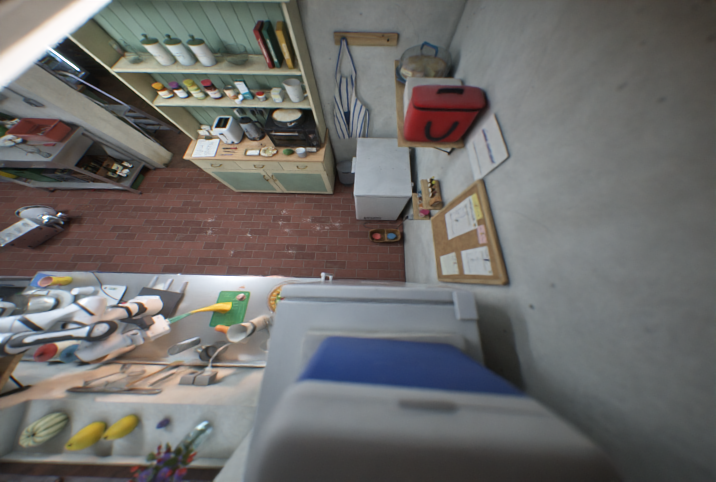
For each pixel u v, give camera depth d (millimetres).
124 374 1067
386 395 260
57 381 987
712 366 286
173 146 3069
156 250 2387
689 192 315
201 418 825
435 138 975
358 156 1931
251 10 1133
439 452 194
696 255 305
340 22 1186
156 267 2303
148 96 1515
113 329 879
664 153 343
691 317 307
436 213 1331
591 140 455
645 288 358
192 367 1171
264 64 1309
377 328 576
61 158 2009
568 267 491
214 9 1132
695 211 308
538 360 564
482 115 889
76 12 269
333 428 204
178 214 2586
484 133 851
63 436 801
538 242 578
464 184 1019
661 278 339
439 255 1259
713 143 295
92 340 831
